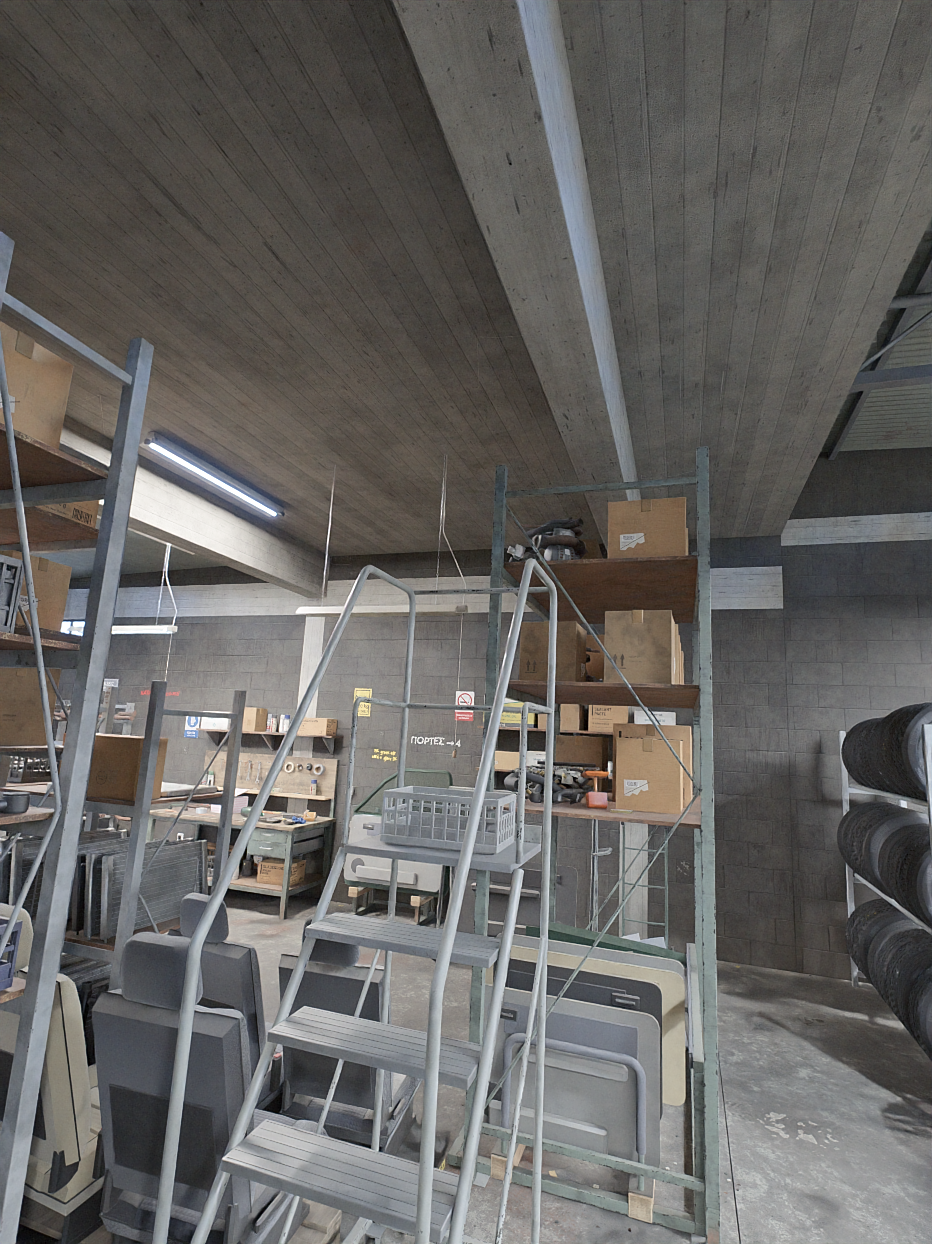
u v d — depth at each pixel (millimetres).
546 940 2159
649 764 2979
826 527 5723
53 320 3190
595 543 3560
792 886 5295
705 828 2521
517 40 1341
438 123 2052
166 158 2232
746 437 4026
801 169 2148
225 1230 1750
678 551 2863
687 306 2850
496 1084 2754
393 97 1975
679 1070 3033
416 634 6824
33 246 2689
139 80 1963
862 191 2221
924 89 1870
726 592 5893
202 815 6396
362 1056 1537
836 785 5329
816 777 5389
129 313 3103
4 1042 1984
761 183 2210
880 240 2428
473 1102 1465
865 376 3641
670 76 1871
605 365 2718
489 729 1594
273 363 3471
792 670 5597
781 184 2209
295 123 2077
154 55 1887
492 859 1889
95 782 3065
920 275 3570
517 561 3176
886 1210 2527
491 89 1445
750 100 1928
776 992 4731
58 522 2994
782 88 1888
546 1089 2691
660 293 2776
